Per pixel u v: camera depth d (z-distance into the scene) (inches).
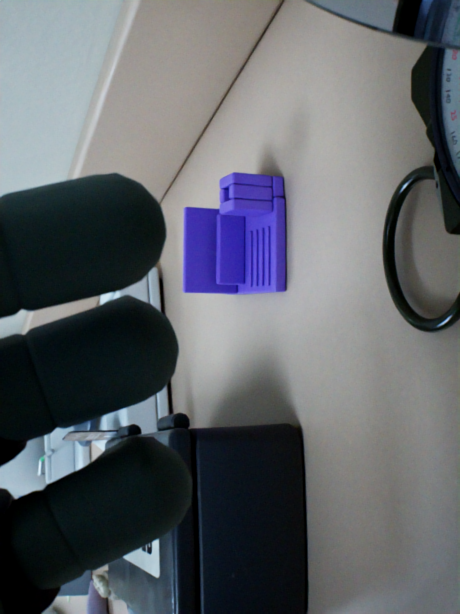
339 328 6.48
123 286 2.79
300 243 7.42
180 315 11.79
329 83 6.76
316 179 7.08
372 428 5.73
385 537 5.26
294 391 7.37
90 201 2.64
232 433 6.92
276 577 6.43
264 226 8.05
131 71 9.15
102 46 9.51
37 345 3.01
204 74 9.25
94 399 2.99
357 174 6.23
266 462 6.83
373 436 5.69
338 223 6.59
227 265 8.54
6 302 2.63
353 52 6.24
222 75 9.28
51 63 9.84
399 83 5.46
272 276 7.77
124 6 8.25
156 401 11.95
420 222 5.20
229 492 6.65
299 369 7.29
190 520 6.47
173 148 11.23
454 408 4.59
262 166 8.53
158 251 2.77
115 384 2.99
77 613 21.50
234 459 6.77
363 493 5.73
